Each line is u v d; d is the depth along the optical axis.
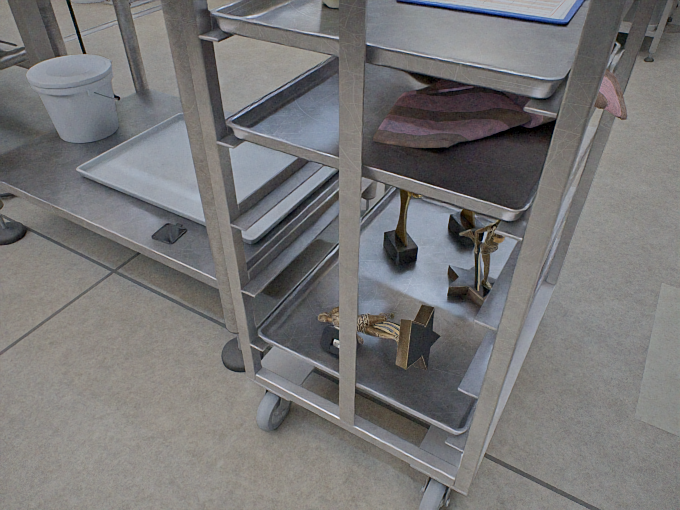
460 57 0.569
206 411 1.175
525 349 1.133
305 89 0.844
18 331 1.356
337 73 0.902
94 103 1.539
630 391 1.210
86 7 3.562
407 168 0.664
